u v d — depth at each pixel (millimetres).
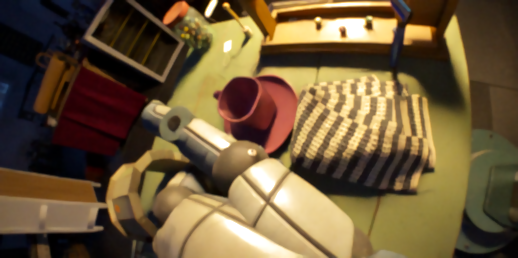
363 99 252
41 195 998
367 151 222
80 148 1360
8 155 3011
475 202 425
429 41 244
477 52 629
